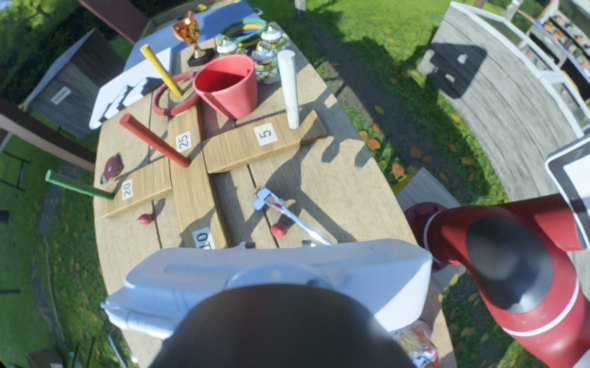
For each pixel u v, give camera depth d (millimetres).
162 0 2154
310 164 320
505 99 789
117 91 400
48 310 677
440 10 2039
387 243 142
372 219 287
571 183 74
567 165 73
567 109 404
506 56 629
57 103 807
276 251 140
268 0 2025
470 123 1164
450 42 957
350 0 1972
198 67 423
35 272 809
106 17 562
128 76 420
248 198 304
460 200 1029
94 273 900
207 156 307
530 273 102
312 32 1623
